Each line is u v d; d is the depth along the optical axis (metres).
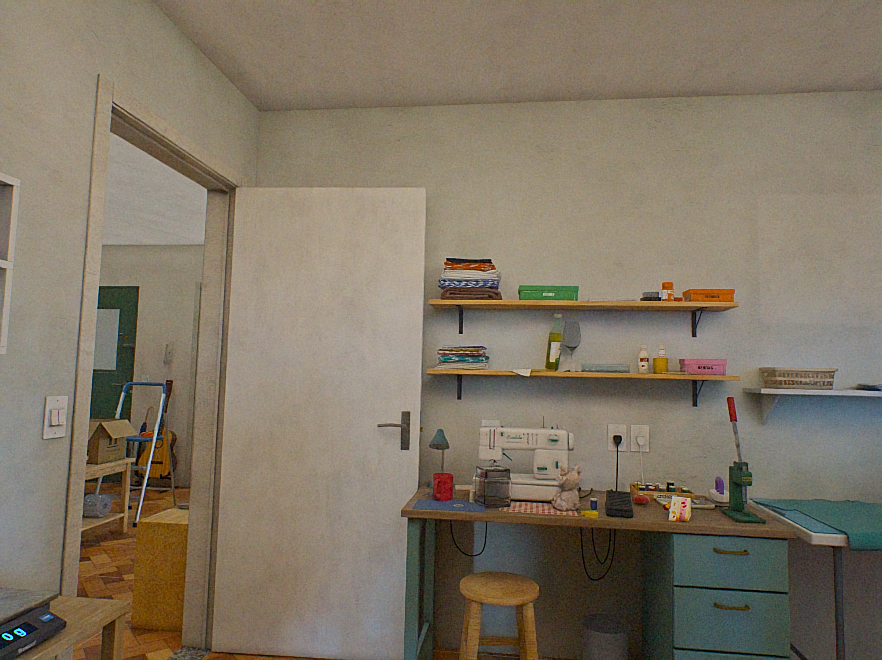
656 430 2.680
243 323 2.730
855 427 2.577
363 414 2.654
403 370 2.657
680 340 2.700
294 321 2.713
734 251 2.703
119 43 1.979
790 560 2.565
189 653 2.611
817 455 2.587
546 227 2.820
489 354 2.803
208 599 2.678
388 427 2.641
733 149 2.742
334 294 2.710
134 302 6.477
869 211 2.645
